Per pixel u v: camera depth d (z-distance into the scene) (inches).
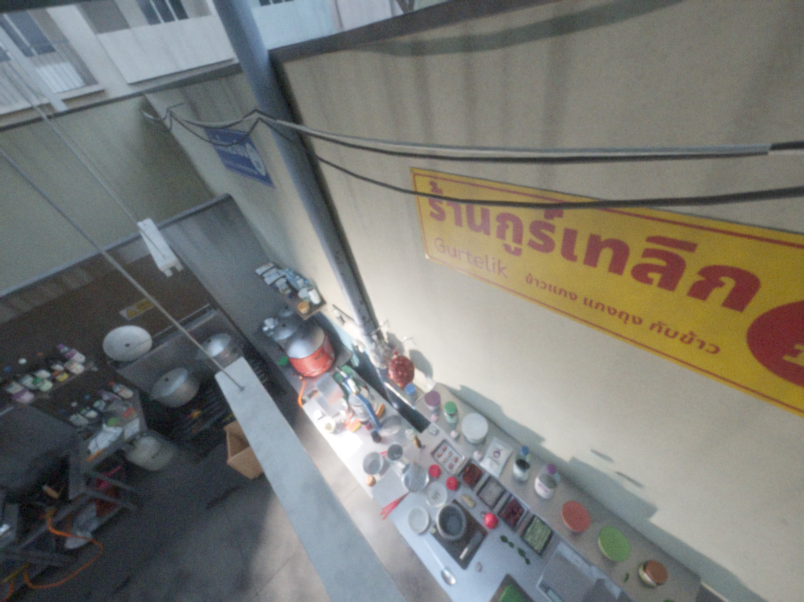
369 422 104.36
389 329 80.45
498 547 71.67
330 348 129.87
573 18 19.55
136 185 150.19
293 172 55.64
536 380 45.44
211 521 117.68
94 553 117.17
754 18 14.83
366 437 105.44
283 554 105.50
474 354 54.68
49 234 136.85
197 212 122.46
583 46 19.98
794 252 18.34
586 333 33.49
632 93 19.57
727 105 17.01
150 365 132.09
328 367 129.86
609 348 32.41
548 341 38.66
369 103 37.38
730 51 15.89
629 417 36.06
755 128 16.76
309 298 114.89
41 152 126.74
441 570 70.21
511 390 52.50
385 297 69.68
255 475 122.49
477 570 68.38
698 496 35.34
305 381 128.32
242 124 72.29
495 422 65.24
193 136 116.66
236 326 151.82
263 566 104.07
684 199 16.21
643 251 24.40
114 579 109.56
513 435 62.43
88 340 114.76
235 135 80.22
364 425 107.86
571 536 50.05
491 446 61.43
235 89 63.69
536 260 32.60
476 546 71.65
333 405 117.15
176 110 112.38
